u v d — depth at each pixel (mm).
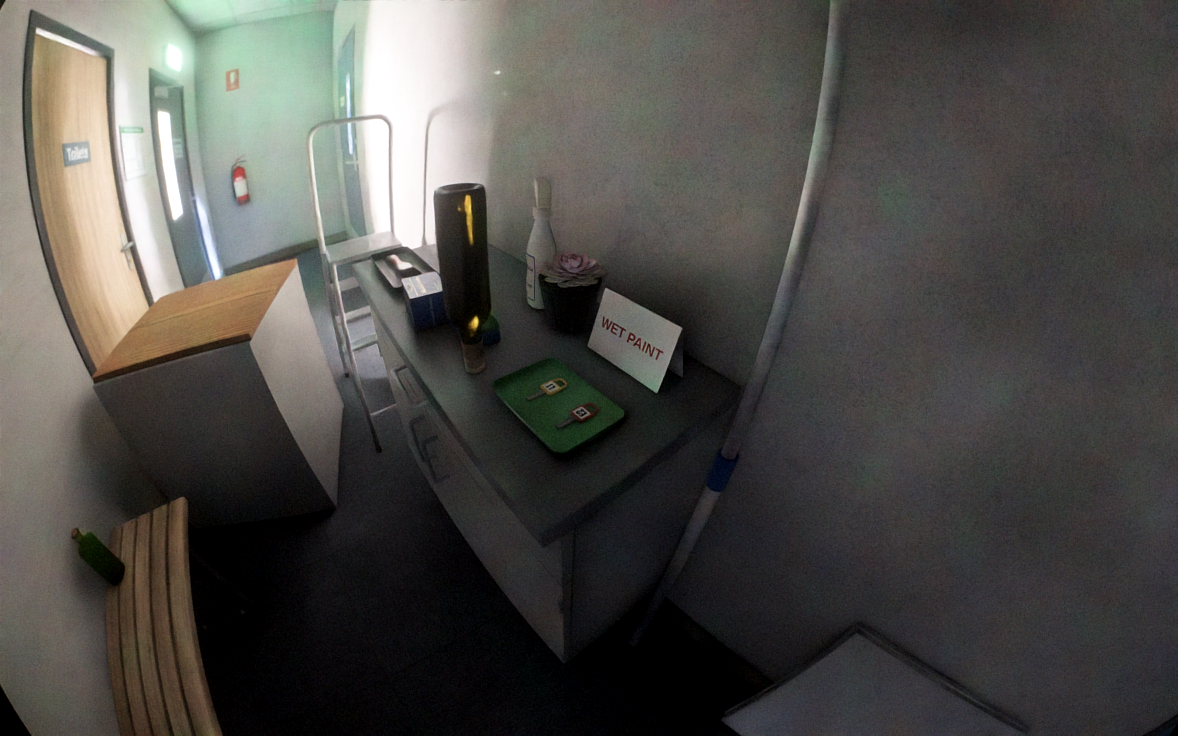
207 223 2388
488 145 901
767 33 350
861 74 296
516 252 959
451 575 1071
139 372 587
